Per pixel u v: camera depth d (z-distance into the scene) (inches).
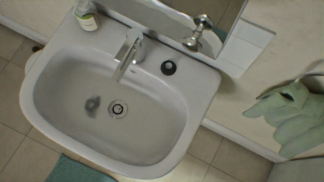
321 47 26.41
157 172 36.02
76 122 42.70
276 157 63.63
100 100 43.68
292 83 31.13
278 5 24.23
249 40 29.86
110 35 40.15
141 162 40.00
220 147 68.71
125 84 44.02
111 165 36.20
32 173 67.38
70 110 43.13
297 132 35.49
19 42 74.56
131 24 39.81
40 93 40.02
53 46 39.75
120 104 43.54
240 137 64.11
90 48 39.99
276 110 36.12
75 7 34.27
